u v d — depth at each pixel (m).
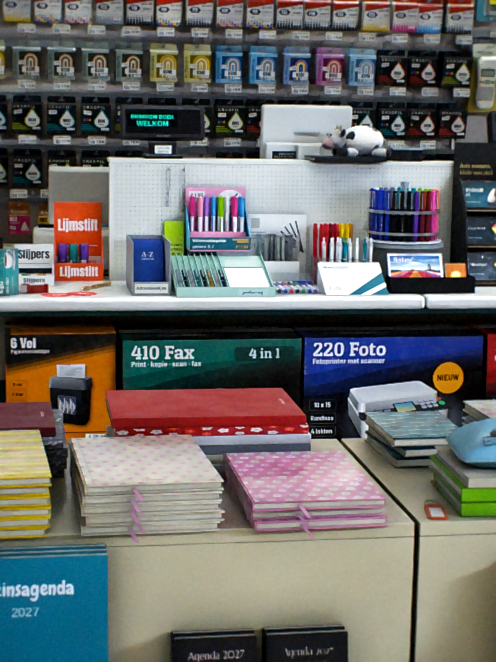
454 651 1.536
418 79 5.460
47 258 3.793
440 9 5.430
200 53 5.260
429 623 1.526
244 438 1.689
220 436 1.684
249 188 3.881
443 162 3.957
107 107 5.230
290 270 3.884
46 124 5.446
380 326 3.842
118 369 3.709
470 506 1.526
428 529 1.507
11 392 3.566
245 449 1.693
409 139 5.689
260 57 5.316
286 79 5.348
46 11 5.178
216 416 1.682
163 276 3.679
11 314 3.486
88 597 1.409
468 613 1.532
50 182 4.015
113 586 1.461
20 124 5.216
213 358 3.606
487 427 1.587
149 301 3.526
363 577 1.505
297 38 5.256
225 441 1.686
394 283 3.678
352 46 5.536
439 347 3.700
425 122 5.473
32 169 5.250
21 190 5.184
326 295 3.617
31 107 5.195
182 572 1.471
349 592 1.505
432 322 3.931
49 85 5.423
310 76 5.470
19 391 3.569
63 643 1.406
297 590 1.495
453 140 5.699
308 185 3.907
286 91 5.576
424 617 1.524
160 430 1.670
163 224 3.859
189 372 3.601
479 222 3.888
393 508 1.556
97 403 3.610
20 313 3.490
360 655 1.519
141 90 5.483
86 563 1.407
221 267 3.699
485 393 3.741
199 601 1.479
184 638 1.454
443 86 5.449
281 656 1.469
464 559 1.520
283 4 5.274
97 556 1.409
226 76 5.355
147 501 1.444
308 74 5.362
